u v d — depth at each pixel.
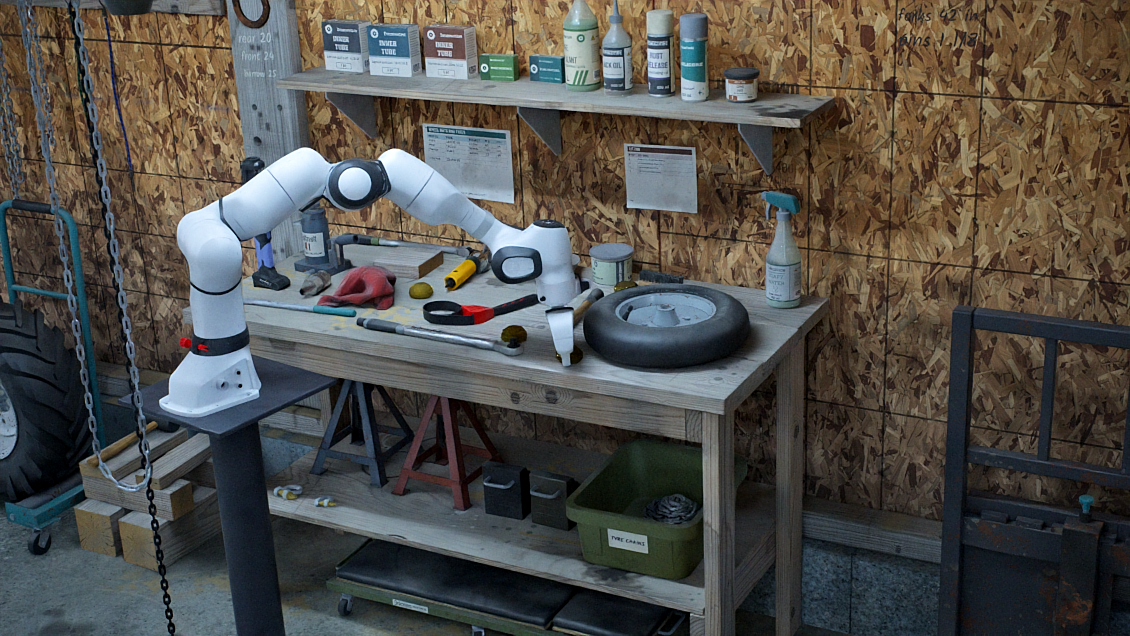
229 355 3.294
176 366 5.011
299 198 3.262
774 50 3.667
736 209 3.858
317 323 3.789
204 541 4.596
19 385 4.511
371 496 4.100
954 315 3.401
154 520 2.691
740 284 3.925
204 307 3.253
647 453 3.975
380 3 4.155
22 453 4.612
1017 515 3.536
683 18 3.578
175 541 4.486
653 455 3.968
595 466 4.208
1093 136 3.384
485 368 3.525
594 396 3.439
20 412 4.550
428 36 4.017
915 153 3.589
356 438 4.427
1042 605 3.584
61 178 4.968
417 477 4.070
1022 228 3.529
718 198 3.871
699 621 3.513
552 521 3.884
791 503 3.828
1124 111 3.335
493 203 4.202
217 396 3.286
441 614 4.028
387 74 4.093
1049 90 3.395
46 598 4.336
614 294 3.621
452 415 4.020
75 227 4.684
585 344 3.578
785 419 3.748
